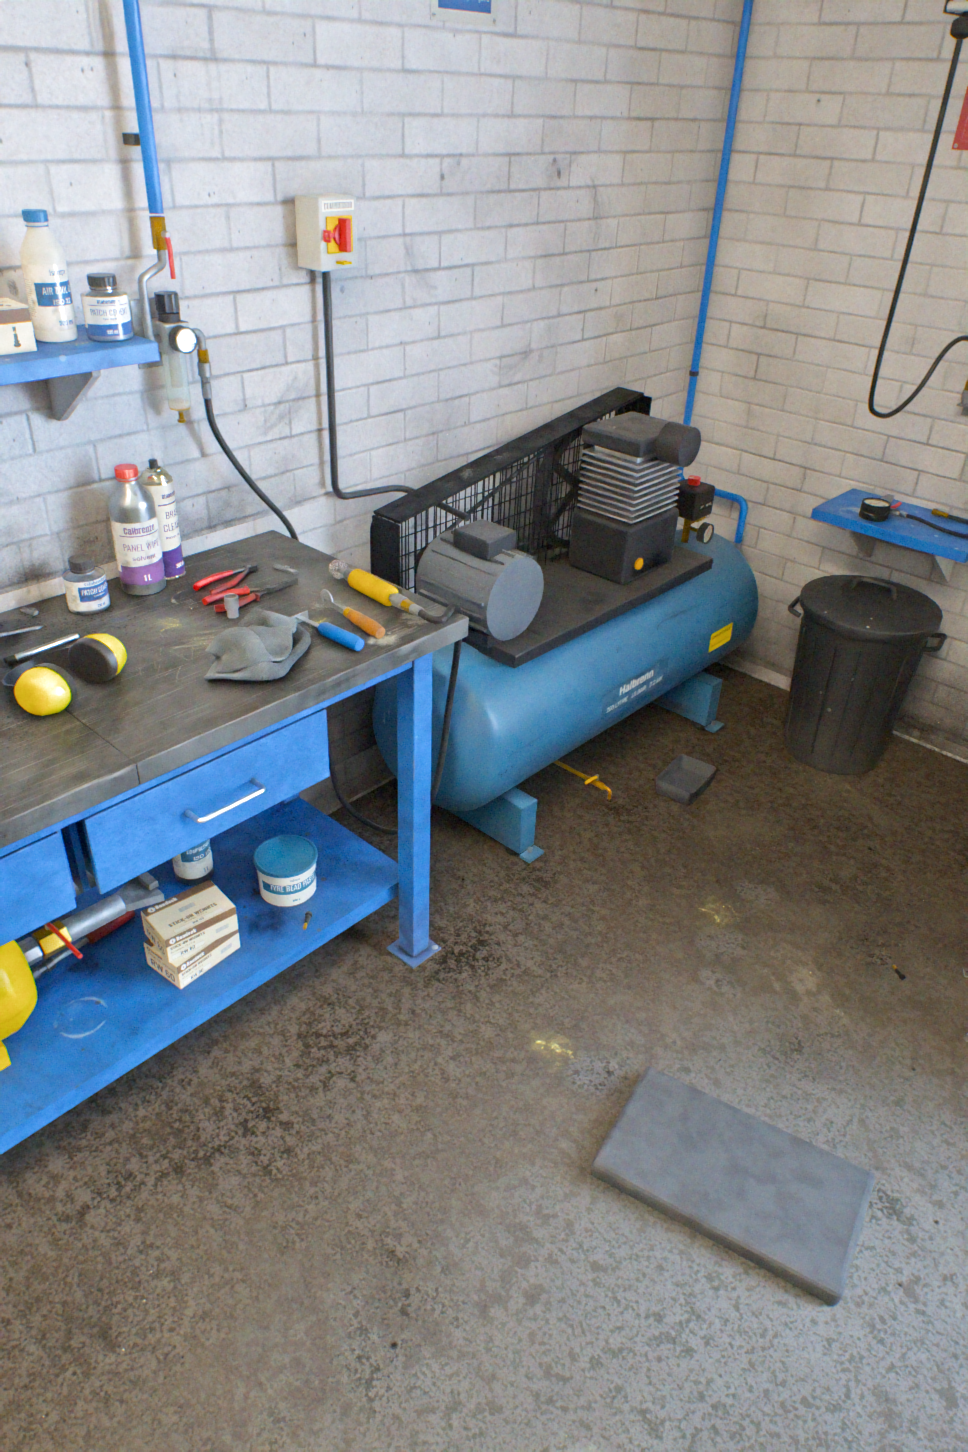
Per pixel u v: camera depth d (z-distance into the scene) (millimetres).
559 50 2298
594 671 2545
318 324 2107
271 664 1632
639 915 2462
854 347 2854
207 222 1841
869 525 2750
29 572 1853
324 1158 1875
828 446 3014
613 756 3052
